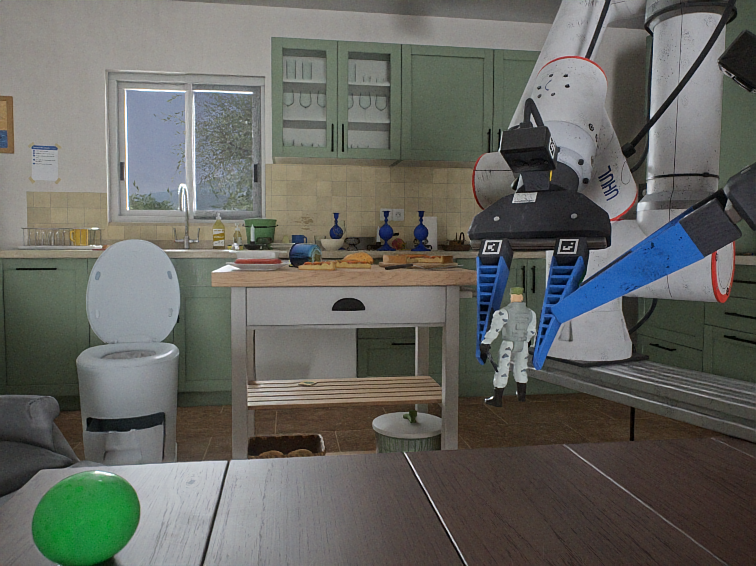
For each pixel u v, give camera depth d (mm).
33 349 3331
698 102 818
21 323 3314
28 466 1478
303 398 1961
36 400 1644
